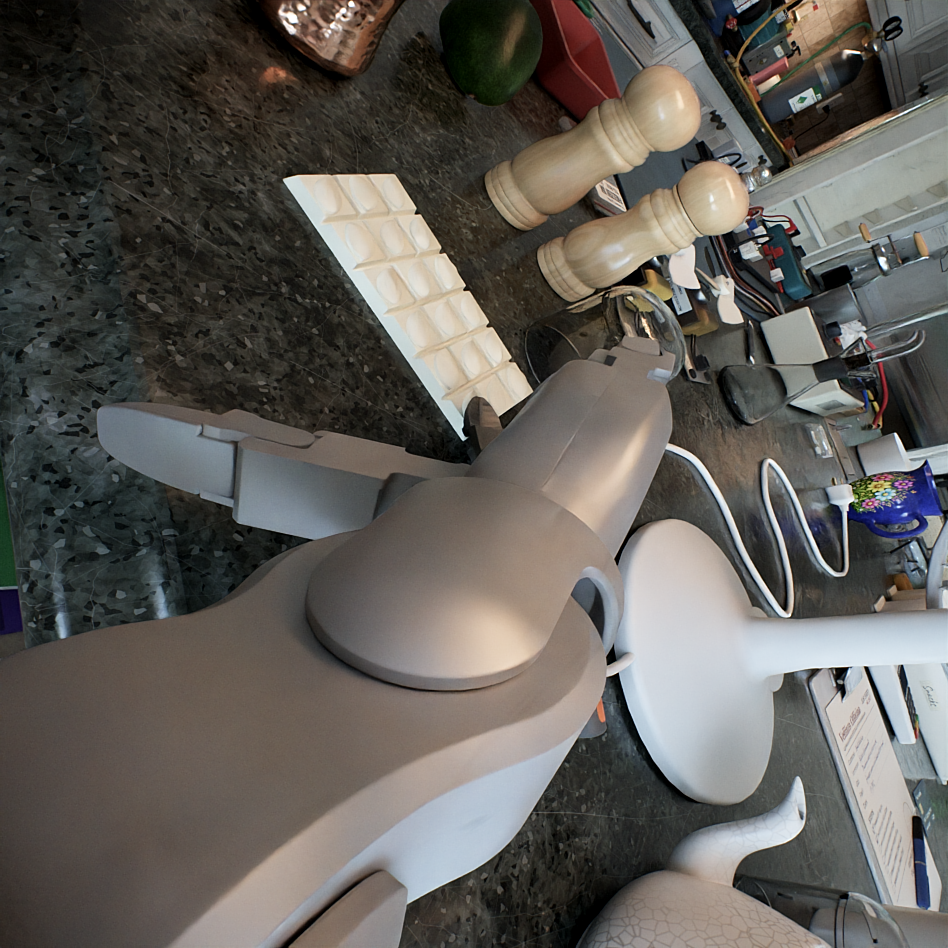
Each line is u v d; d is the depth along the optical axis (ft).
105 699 0.199
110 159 0.674
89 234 0.651
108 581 0.575
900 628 1.097
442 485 0.396
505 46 1.335
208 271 0.724
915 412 8.746
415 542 0.317
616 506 0.445
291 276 0.821
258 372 0.732
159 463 0.525
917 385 8.727
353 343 0.870
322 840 0.179
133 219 0.672
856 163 7.813
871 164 7.755
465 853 0.290
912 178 8.215
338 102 1.026
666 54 6.221
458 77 1.367
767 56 7.185
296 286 0.822
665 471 1.584
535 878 0.807
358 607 0.272
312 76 0.995
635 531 1.346
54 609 0.557
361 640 0.261
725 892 0.814
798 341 2.982
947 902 2.315
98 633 0.226
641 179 2.298
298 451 0.490
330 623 0.269
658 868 1.017
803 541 2.429
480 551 0.318
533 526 0.359
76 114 0.678
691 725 1.113
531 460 0.451
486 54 1.332
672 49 6.181
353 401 0.834
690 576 1.276
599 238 1.324
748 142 7.713
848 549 3.055
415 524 0.338
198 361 0.677
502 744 0.250
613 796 0.988
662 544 1.289
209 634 0.254
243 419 0.521
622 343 0.748
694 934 0.728
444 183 1.205
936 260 9.923
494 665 0.266
